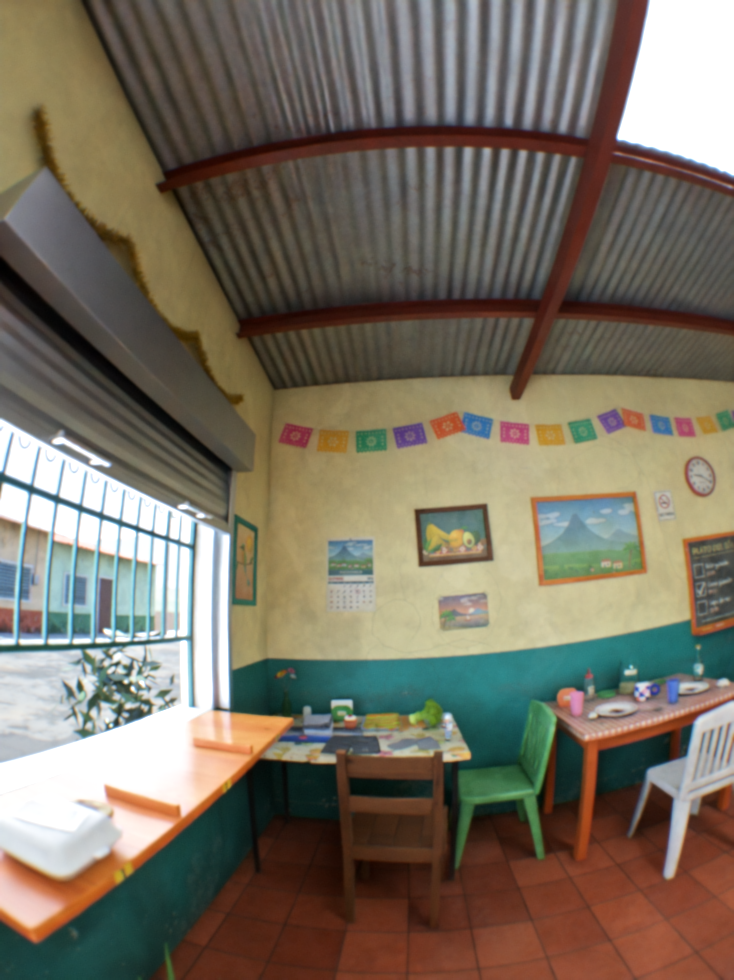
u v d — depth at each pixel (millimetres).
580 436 2497
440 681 2189
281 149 1197
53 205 569
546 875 1159
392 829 1257
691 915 542
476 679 2166
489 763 1995
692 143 893
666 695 1598
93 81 674
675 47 533
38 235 552
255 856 1388
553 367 2588
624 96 714
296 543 2530
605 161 982
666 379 2562
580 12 556
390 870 1407
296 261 1789
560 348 2391
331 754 1518
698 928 459
